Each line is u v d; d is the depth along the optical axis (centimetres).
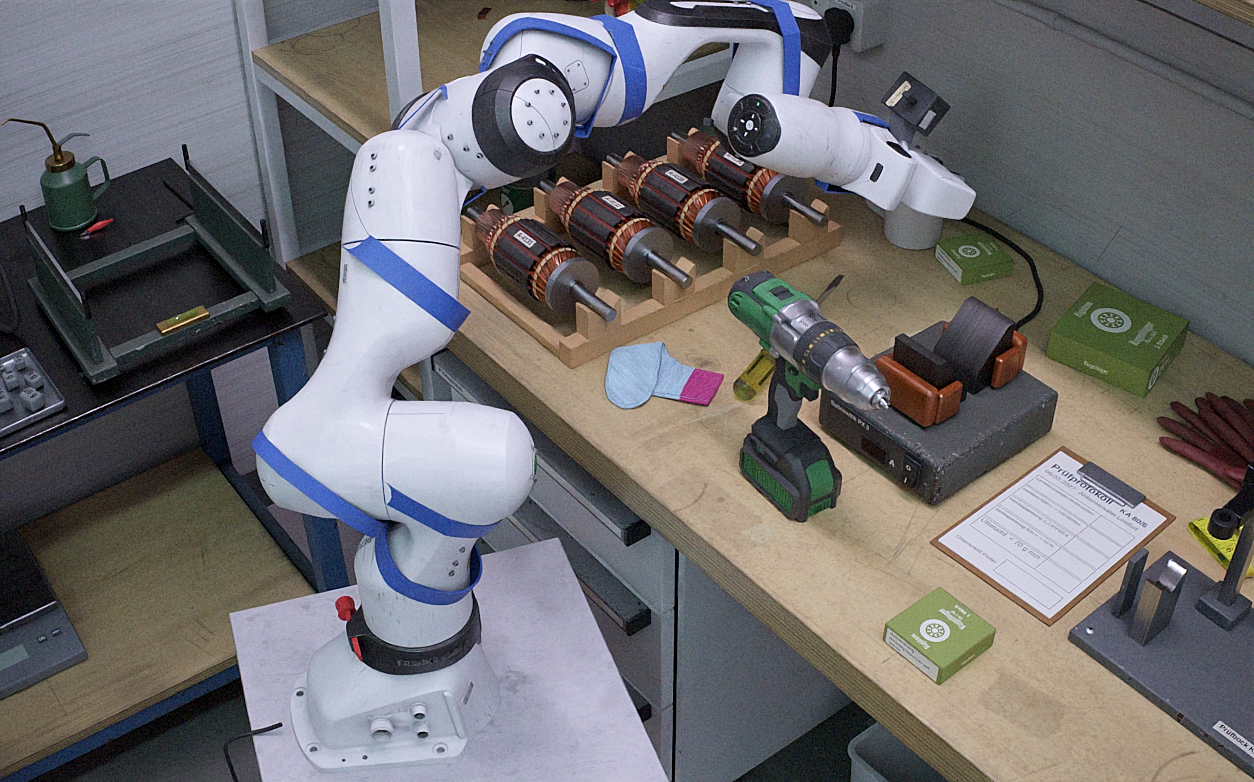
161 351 179.3
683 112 247.6
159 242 195.4
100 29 204.8
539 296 170.3
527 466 126.5
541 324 171.7
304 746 142.4
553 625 157.6
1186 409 157.4
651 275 176.7
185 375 176.3
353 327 125.5
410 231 125.6
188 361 177.5
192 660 208.6
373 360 125.0
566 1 230.1
